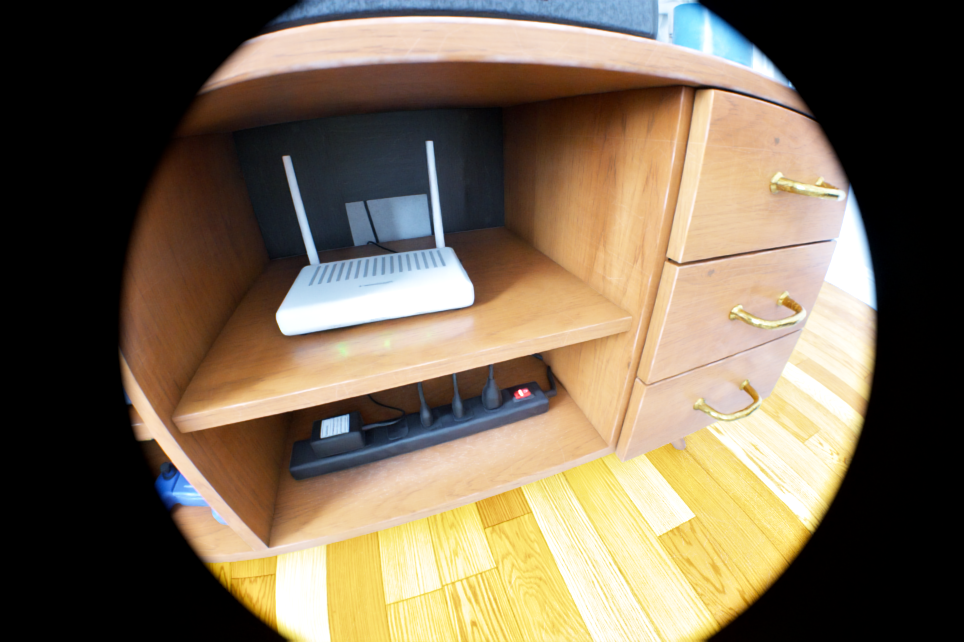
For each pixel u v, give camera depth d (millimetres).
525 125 478
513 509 532
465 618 396
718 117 222
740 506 503
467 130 543
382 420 488
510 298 383
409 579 439
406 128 511
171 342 247
